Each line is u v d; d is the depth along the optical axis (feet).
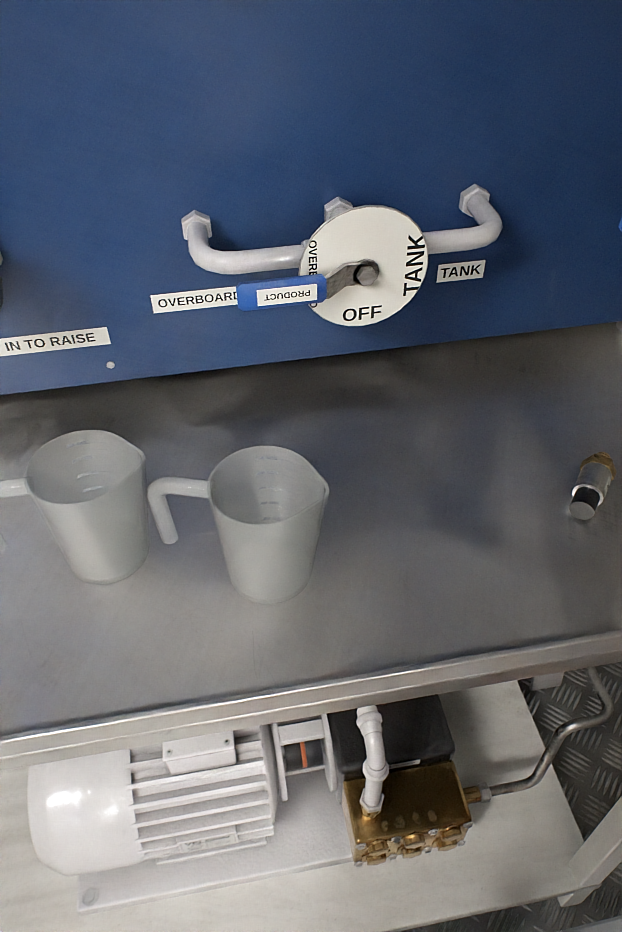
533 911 3.737
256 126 1.672
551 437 2.108
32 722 1.505
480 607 1.691
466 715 4.122
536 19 1.615
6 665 1.602
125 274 1.876
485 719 4.103
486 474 2.004
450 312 2.147
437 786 3.231
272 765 3.281
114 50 1.512
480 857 3.589
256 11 1.508
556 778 3.860
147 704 1.530
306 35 1.556
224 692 1.547
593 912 3.729
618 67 1.723
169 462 2.059
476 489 1.964
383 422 2.168
